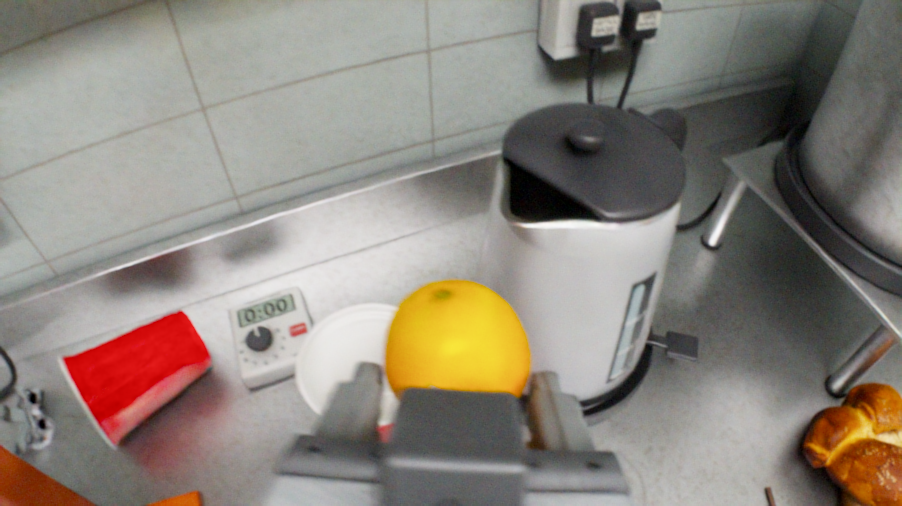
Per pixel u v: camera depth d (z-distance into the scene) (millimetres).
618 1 446
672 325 496
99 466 410
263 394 460
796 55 647
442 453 109
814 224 407
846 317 491
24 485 254
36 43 311
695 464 404
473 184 567
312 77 430
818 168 411
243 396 459
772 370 457
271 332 476
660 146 323
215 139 433
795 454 401
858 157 360
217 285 525
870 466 328
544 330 361
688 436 421
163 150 419
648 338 441
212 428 438
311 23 395
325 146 485
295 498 121
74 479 401
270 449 426
